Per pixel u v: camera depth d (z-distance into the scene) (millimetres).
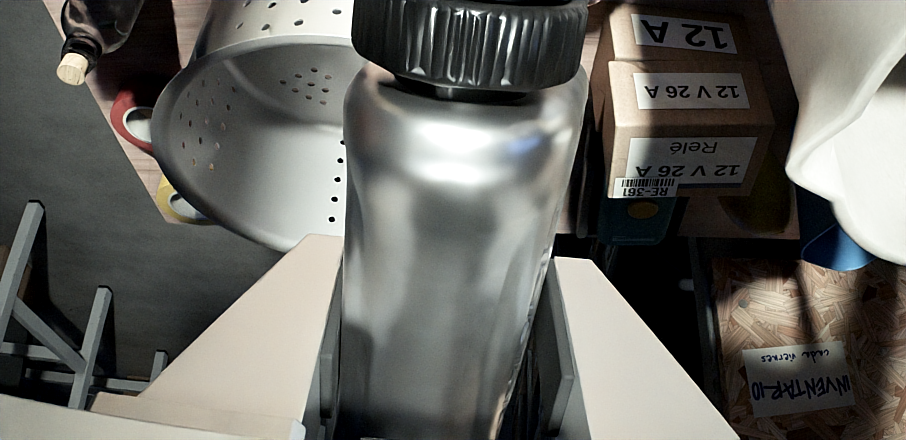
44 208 2375
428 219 90
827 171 173
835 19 151
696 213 581
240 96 473
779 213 463
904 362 563
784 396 557
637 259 1221
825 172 173
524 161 86
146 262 2661
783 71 436
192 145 417
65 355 2511
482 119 84
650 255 1219
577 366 108
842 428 538
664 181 396
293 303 116
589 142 503
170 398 94
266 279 121
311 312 114
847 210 180
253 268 2643
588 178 517
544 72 81
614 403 102
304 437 90
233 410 94
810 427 542
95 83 485
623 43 386
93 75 478
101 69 473
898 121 231
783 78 442
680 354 1389
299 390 99
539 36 78
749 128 353
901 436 528
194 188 418
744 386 565
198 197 423
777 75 440
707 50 384
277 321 111
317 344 108
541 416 2142
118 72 475
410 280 98
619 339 115
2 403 66
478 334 104
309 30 320
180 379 98
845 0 146
